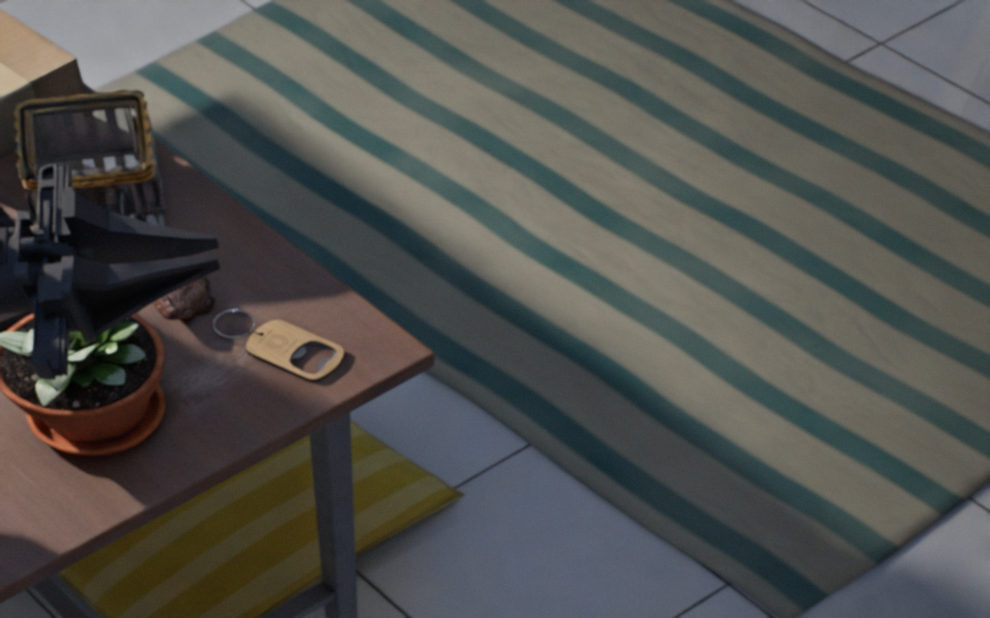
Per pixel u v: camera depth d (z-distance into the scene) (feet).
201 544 5.863
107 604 5.851
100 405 3.420
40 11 8.070
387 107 7.531
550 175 7.226
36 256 2.887
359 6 7.942
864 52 7.606
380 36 7.818
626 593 5.988
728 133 7.323
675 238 6.973
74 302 2.779
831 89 7.441
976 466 6.209
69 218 2.857
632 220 7.045
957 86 7.444
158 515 3.642
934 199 7.029
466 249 6.995
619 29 7.763
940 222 6.951
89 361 3.476
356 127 7.464
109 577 5.872
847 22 7.732
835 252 6.882
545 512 6.211
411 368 3.797
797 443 6.322
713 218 7.029
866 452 6.276
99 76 7.771
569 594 5.997
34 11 8.073
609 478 6.260
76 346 3.427
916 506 6.118
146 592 5.819
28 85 4.106
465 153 7.332
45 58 4.162
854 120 7.323
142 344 3.494
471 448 6.401
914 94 7.428
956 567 5.983
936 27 7.681
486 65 7.663
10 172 4.229
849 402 6.424
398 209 7.151
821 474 6.229
